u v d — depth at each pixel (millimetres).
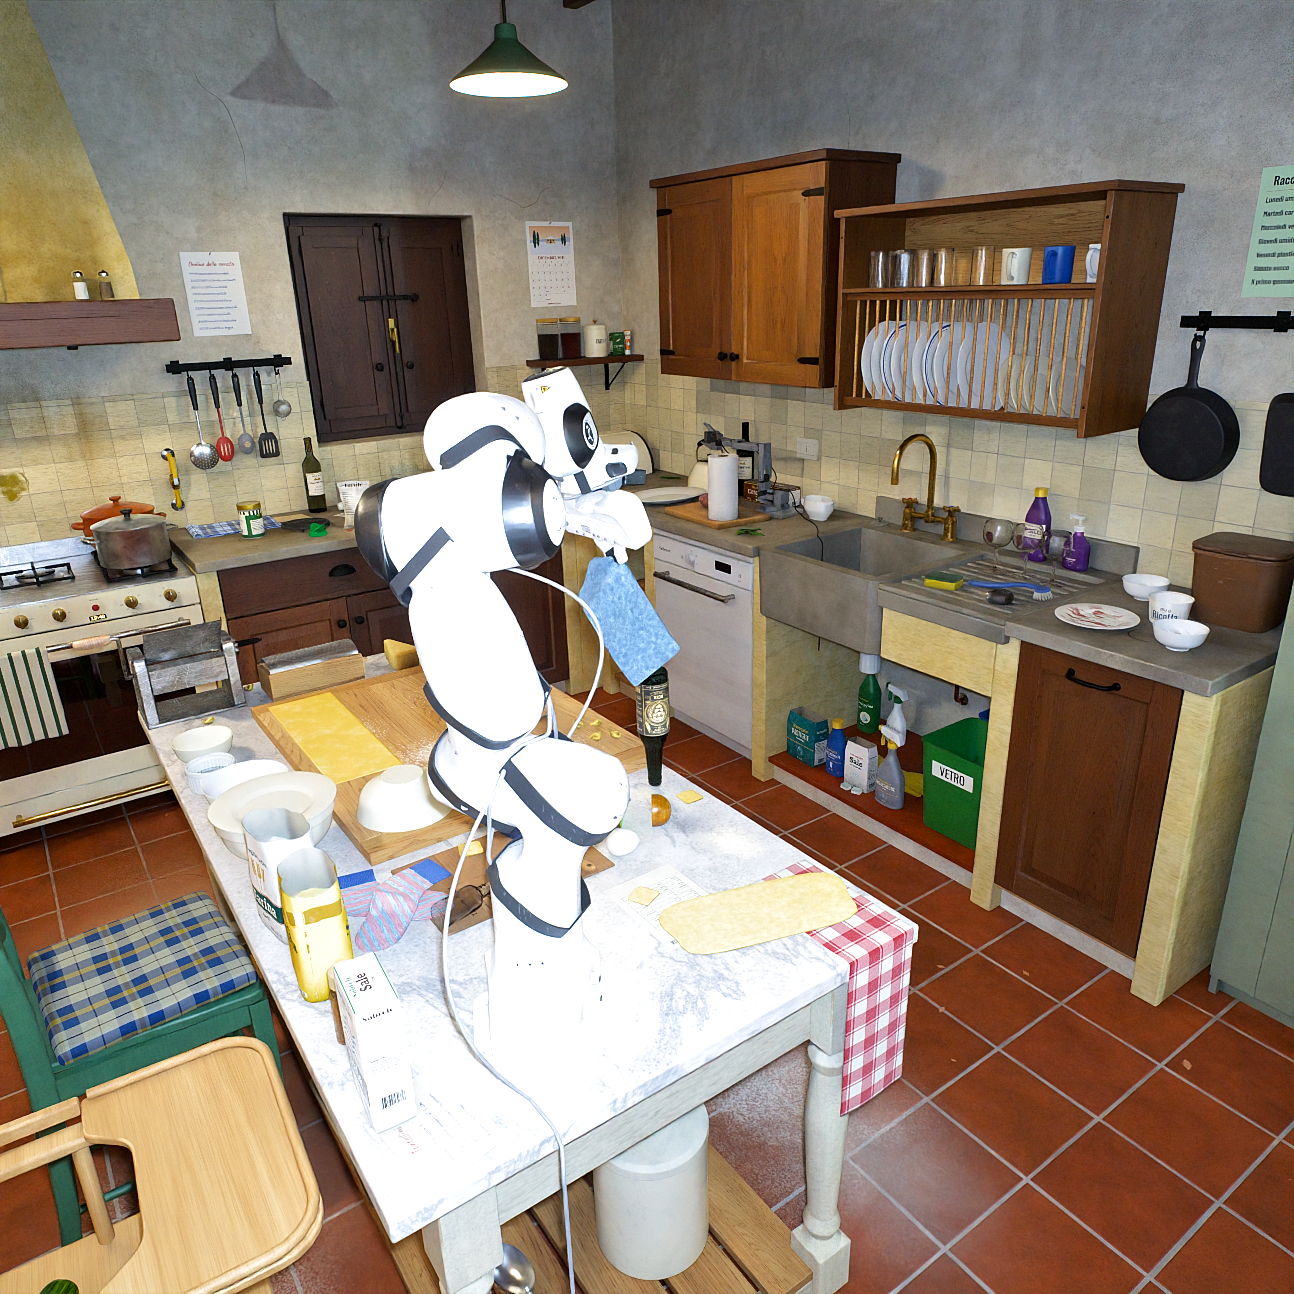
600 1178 1561
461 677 951
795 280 3220
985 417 2793
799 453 3844
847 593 2942
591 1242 1651
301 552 3460
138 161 3386
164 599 3258
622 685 4361
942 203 2711
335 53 3649
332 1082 1141
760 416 3998
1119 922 2440
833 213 3075
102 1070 1766
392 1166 1028
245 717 2144
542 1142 1058
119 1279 1016
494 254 4219
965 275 3044
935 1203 1918
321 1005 1265
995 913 2787
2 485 3404
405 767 1703
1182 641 2214
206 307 3627
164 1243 1053
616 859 1569
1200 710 2147
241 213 3613
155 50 3327
